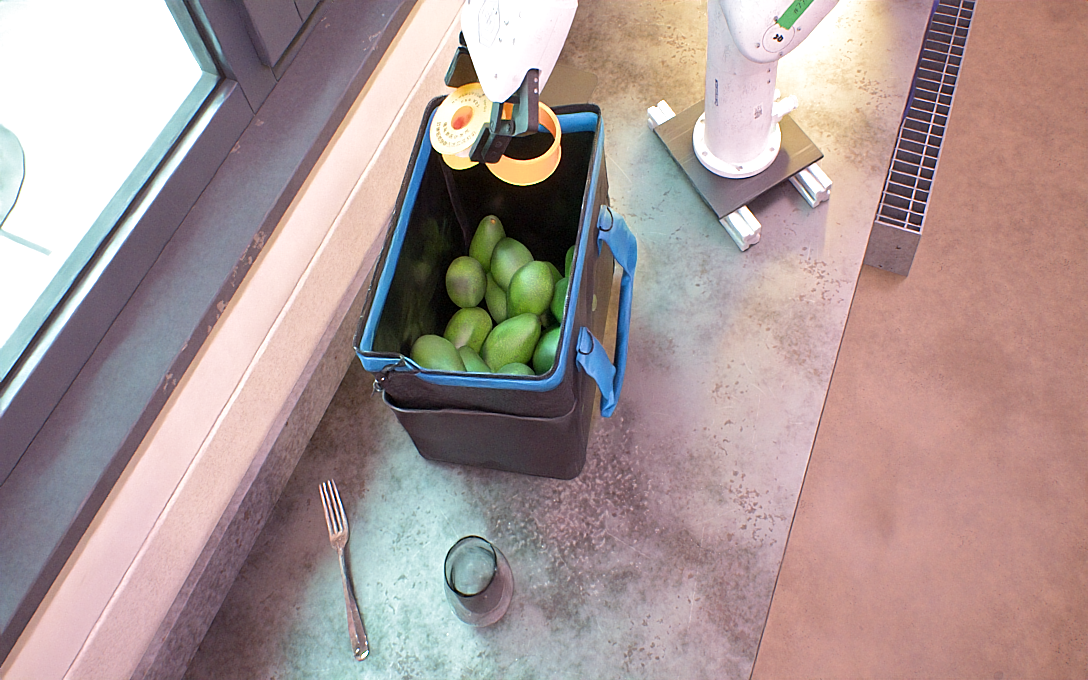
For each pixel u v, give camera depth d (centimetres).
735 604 99.1
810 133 130.1
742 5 97.0
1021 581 182.4
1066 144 233.2
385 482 112.4
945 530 189.5
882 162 125.8
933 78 233.3
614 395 104.2
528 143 109.4
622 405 113.0
